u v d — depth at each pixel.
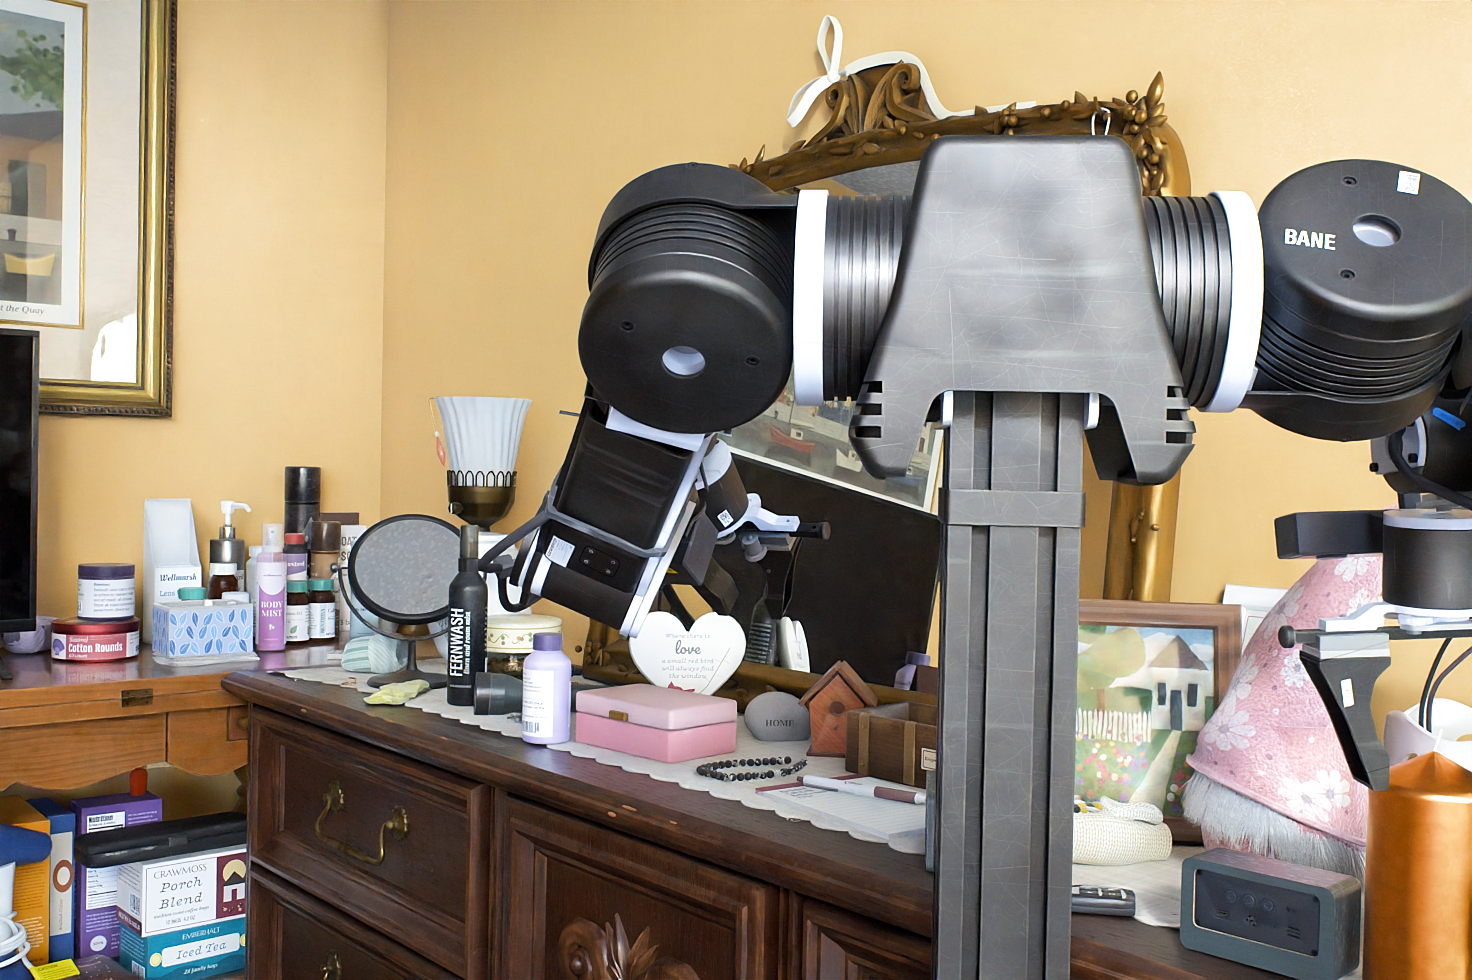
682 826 1.259
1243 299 0.624
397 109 2.679
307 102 2.611
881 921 1.098
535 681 1.554
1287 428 0.674
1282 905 0.889
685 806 1.296
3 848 1.970
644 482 0.747
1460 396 0.654
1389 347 0.620
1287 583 1.345
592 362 0.671
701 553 1.015
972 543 0.667
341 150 2.656
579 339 0.665
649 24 2.094
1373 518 0.866
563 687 1.562
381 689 1.811
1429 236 0.627
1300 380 0.655
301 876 1.880
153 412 2.412
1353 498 1.298
